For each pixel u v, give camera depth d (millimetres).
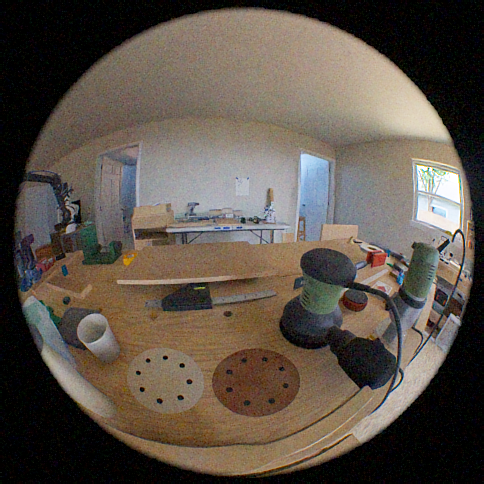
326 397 105
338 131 1848
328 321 200
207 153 2131
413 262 139
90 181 1589
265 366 178
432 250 96
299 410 96
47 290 147
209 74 839
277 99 1349
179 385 131
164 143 1883
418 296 115
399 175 1312
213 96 1308
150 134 1750
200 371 163
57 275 247
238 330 256
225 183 2350
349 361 119
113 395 63
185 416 84
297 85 960
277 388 138
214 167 2230
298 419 82
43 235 1086
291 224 2860
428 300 187
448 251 497
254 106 1599
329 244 774
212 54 521
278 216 2745
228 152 2208
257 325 269
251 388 141
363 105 845
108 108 766
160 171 2014
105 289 298
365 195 2156
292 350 206
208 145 2092
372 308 267
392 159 1350
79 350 93
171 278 346
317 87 893
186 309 294
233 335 243
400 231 1487
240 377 159
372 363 91
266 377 158
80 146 1186
